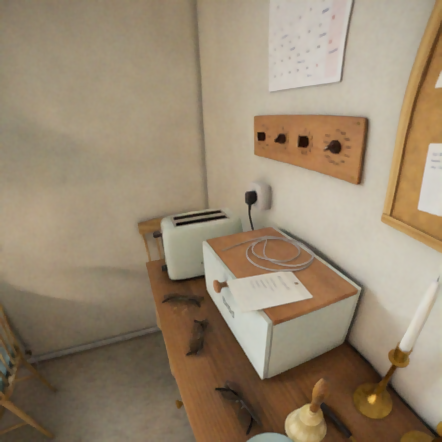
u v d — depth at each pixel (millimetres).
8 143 953
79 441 1147
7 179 1020
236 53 751
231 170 1082
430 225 343
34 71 870
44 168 1071
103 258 1452
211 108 1106
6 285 1263
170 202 1445
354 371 538
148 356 1679
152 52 989
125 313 1704
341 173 497
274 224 859
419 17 287
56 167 1095
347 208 531
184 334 663
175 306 760
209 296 796
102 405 1348
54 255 1314
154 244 1540
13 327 1402
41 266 1308
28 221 1160
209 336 656
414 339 350
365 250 512
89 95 989
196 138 1306
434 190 321
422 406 420
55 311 1481
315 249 682
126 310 1696
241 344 610
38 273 1319
